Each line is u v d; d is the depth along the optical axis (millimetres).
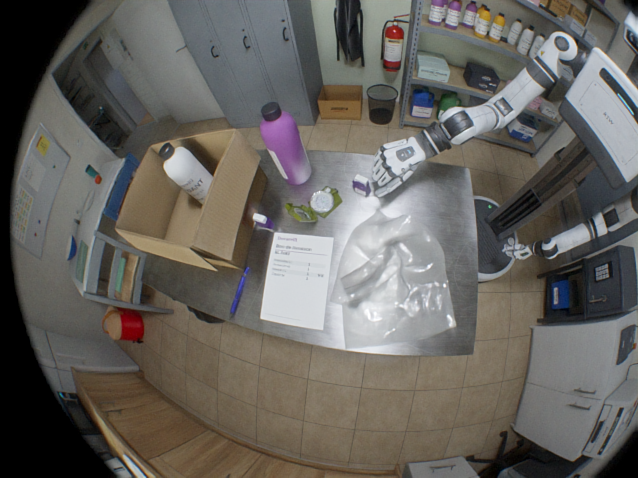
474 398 987
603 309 556
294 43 1053
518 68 1206
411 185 555
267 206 543
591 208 1066
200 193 471
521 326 1145
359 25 1225
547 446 373
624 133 179
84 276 586
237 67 1196
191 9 613
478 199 1225
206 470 365
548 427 482
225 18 781
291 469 657
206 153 461
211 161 495
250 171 445
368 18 1157
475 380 1040
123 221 343
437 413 973
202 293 458
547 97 1288
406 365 1121
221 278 474
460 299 445
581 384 447
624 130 175
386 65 1439
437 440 881
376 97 1919
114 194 674
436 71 1218
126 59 951
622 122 172
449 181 558
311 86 1528
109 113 1645
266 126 381
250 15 806
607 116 211
